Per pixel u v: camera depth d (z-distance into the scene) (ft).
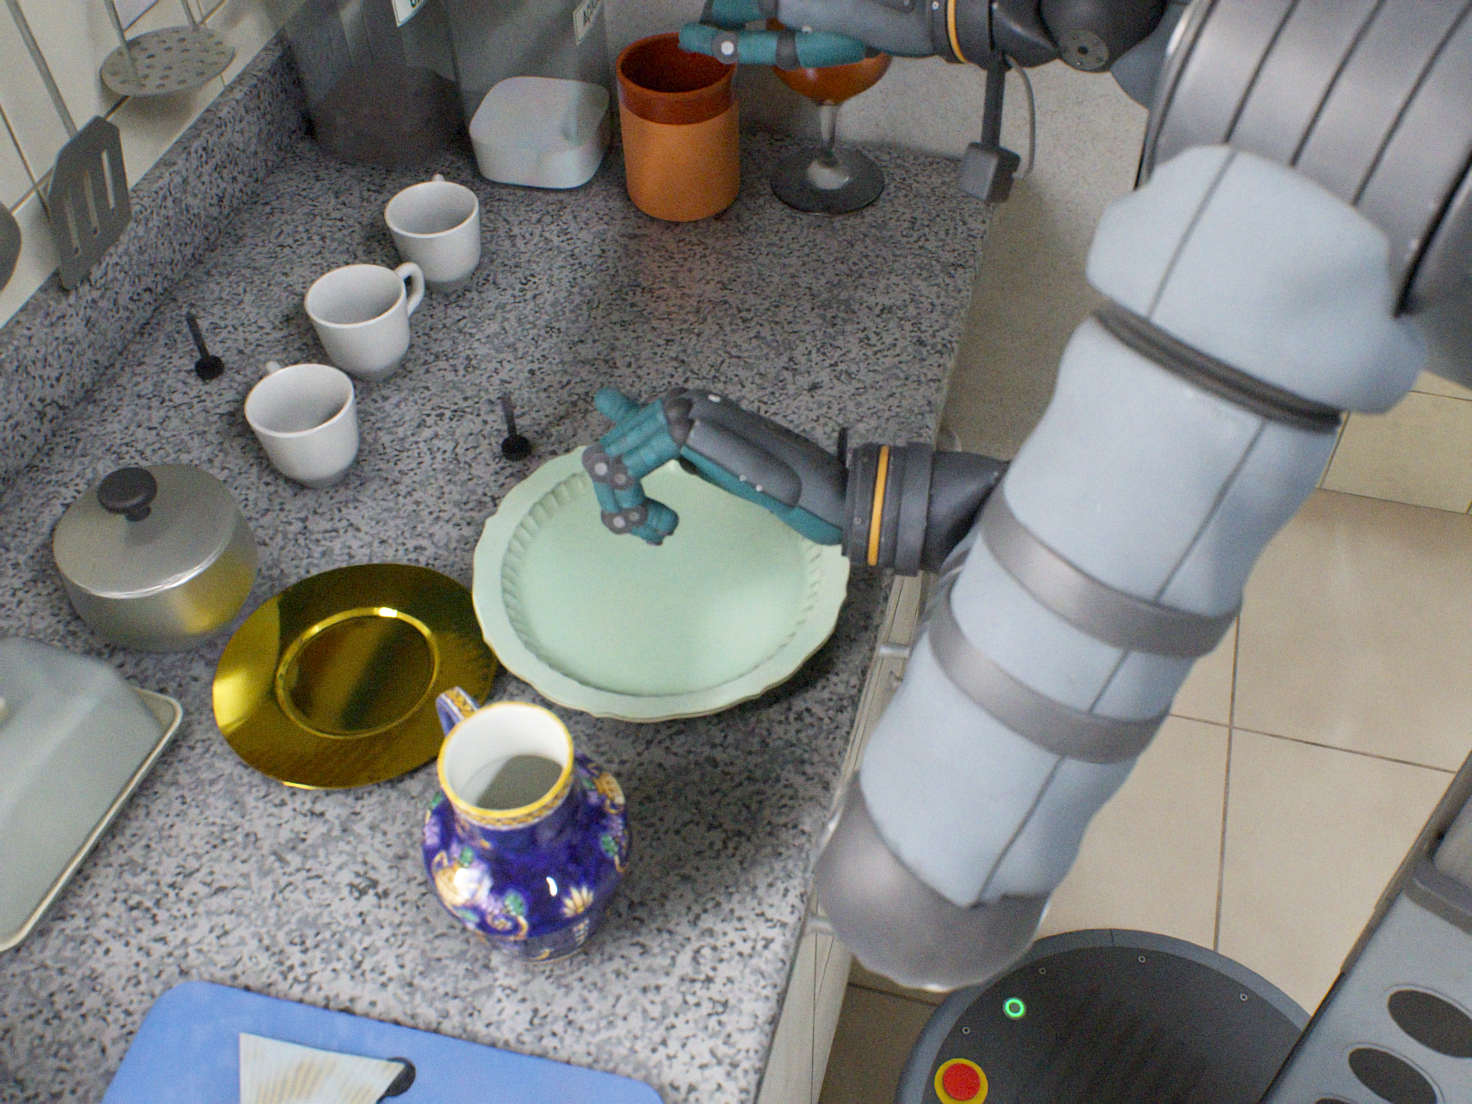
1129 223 1.245
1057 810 1.447
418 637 2.619
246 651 2.585
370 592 2.675
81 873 2.318
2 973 2.208
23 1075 2.104
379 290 3.068
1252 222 1.157
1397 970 2.538
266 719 2.492
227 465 2.915
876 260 3.327
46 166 2.882
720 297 3.246
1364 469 6.679
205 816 2.384
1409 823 5.661
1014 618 1.370
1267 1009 4.420
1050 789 1.429
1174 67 1.184
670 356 3.117
